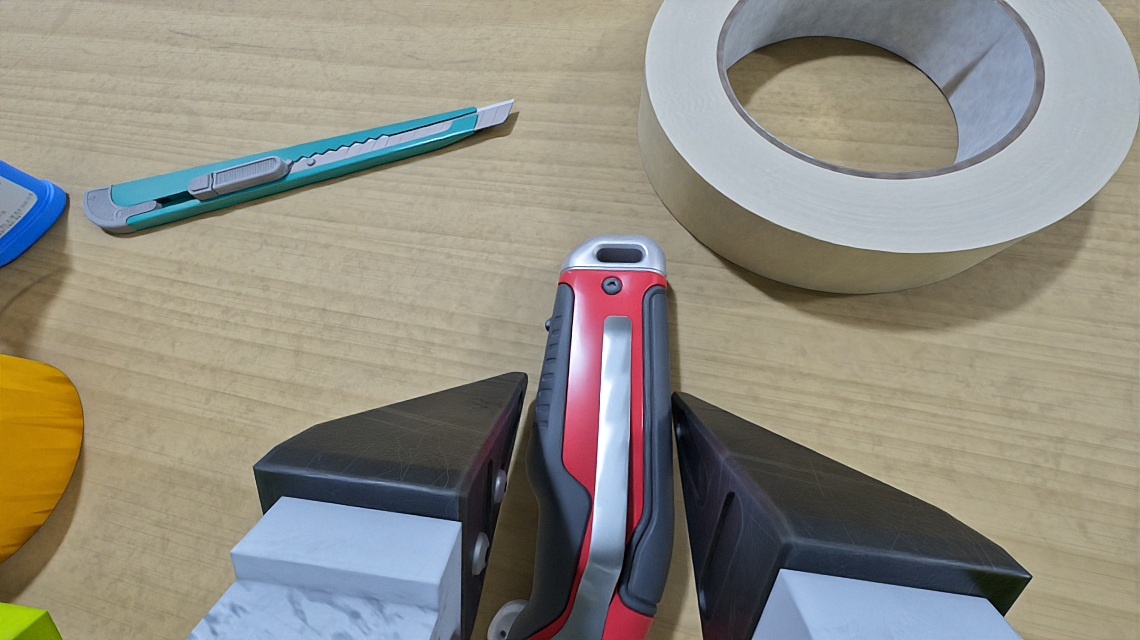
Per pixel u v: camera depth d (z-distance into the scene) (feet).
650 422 0.306
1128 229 0.380
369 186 0.486
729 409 0.368
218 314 0.454
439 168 0.484
